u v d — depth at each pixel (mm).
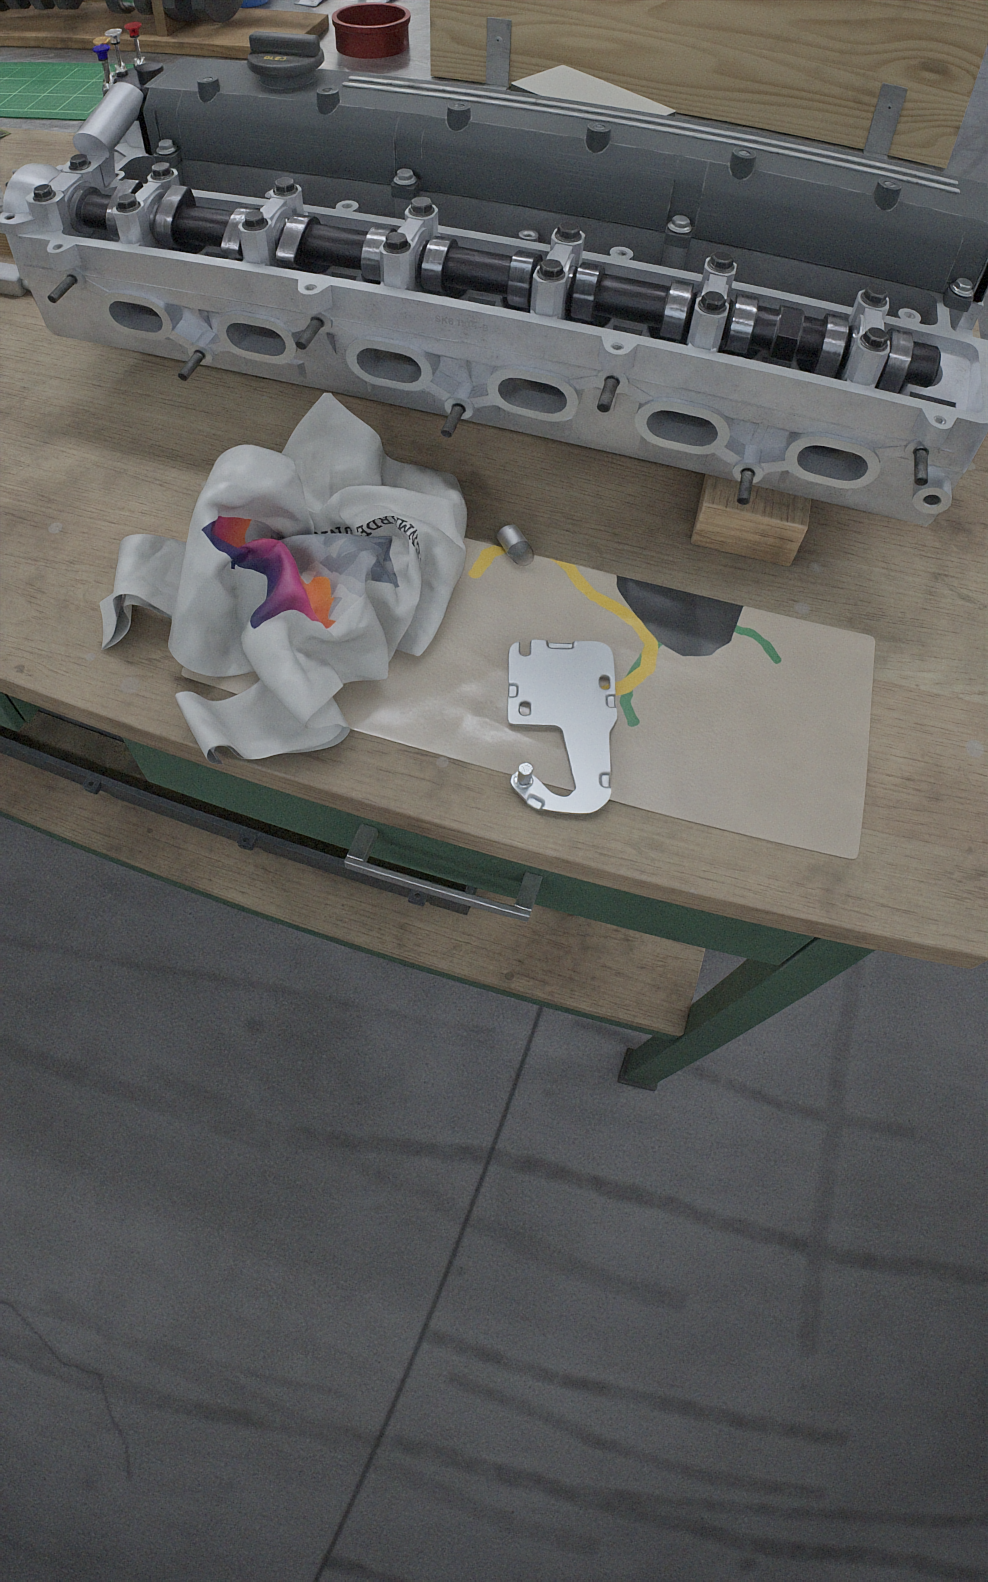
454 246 607
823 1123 1096
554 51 1159
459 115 630
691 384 568
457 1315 959
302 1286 987
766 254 622
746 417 575
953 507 683
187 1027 1222
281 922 1018
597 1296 967
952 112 1030
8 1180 1066
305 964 1285
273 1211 1053
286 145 682
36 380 800
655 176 608
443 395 646
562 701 580
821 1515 738
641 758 559
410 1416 871
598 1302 962
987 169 2757
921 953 482
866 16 986
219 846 1048
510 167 638
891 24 982
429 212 612
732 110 1137
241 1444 843
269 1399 885
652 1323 938
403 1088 1165
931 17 957
